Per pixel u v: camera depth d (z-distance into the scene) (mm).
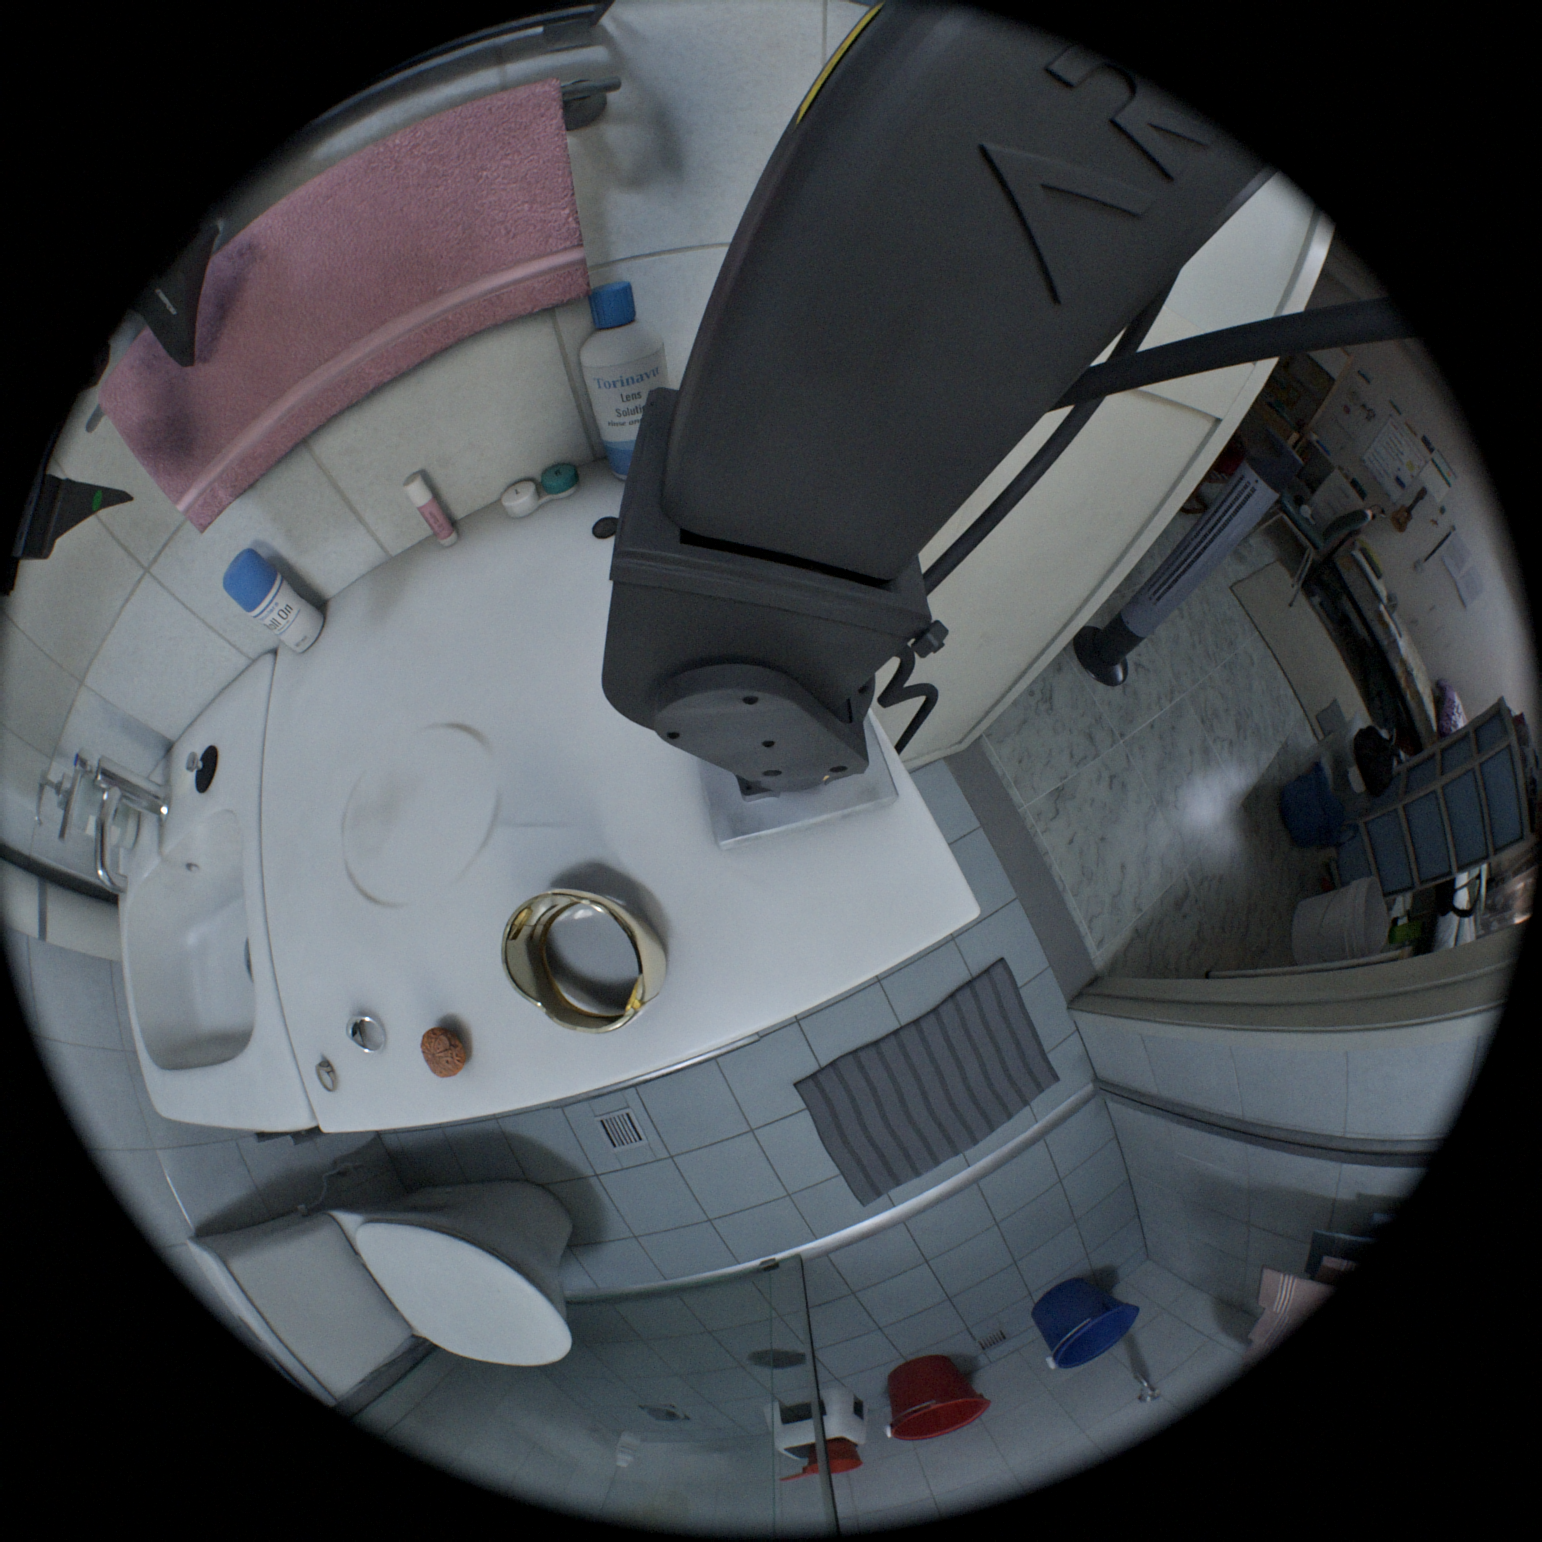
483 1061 172
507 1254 398
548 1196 701
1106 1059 765
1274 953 860
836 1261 670
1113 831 1045
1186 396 207
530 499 291
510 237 111
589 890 205
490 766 227
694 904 203
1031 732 1150
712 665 98
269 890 195
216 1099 121
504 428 261
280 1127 131
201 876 252
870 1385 439
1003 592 469
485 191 78
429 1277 305
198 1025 215
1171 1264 400
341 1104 150
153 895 203
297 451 170
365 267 78
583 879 207
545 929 195
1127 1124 692
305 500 204
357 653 260
